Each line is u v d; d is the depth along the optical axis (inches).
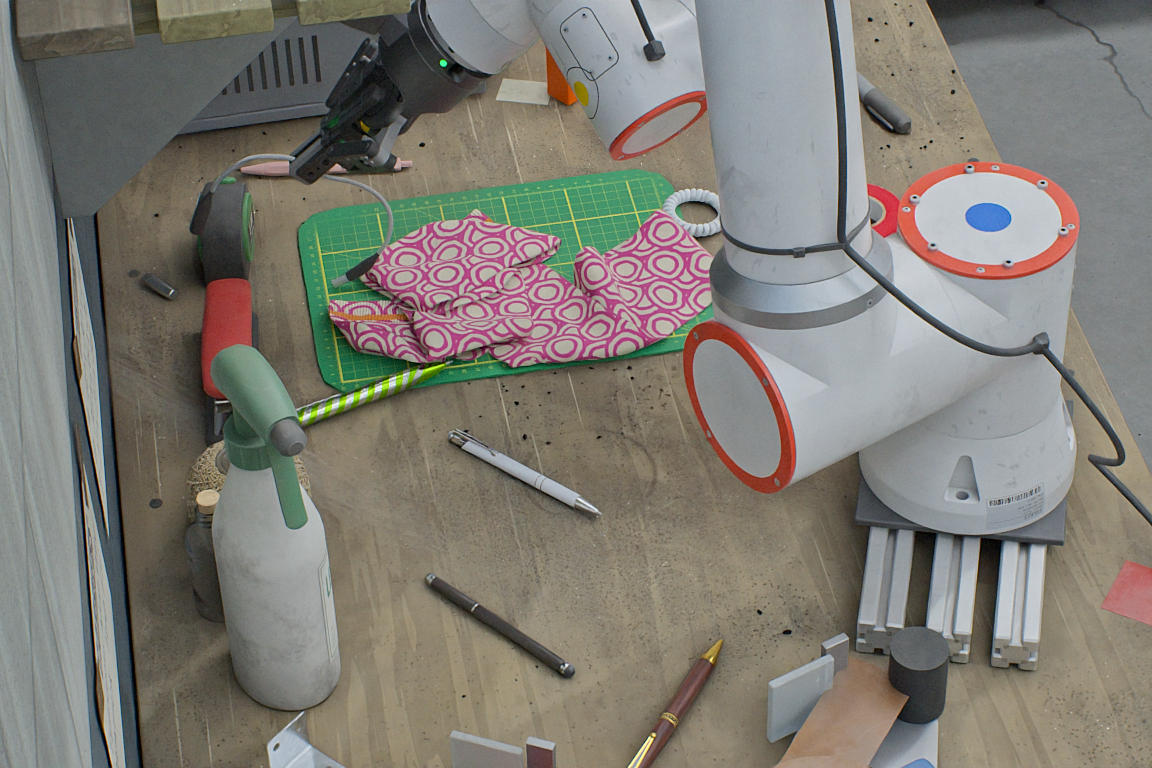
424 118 91.78
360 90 80.73
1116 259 136.07
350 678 73.90
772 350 68.40
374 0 62.61
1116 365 130.46
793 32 64.24
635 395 81.73
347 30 89.68
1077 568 76.22
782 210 66.69
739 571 76.43
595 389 81.96
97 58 66.47
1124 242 137.00
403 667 74.14
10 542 45.31
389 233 84.46
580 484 79.06
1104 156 142.02
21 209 57.99
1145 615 74.88
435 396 81.89
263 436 66.19
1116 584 75.73
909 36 94.52
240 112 90.93
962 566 74.70
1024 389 72.96
